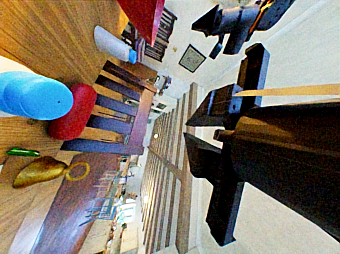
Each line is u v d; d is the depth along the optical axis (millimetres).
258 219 1043
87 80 214
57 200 1103
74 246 2056
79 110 174
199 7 1189
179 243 1516
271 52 1347
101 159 2430
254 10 210
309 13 1054
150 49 1788
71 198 1415
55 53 131
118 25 282
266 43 1424
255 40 1431
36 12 100
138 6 179
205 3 1145
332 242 656
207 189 1799
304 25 1082
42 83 53
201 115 73
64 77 155
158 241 2330
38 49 111
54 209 1088
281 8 201
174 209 2166
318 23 981
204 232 1616
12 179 119
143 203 4855
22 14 90
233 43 268
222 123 82
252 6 210
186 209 1676
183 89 3115
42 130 142
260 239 987
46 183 882
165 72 2473
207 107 67
